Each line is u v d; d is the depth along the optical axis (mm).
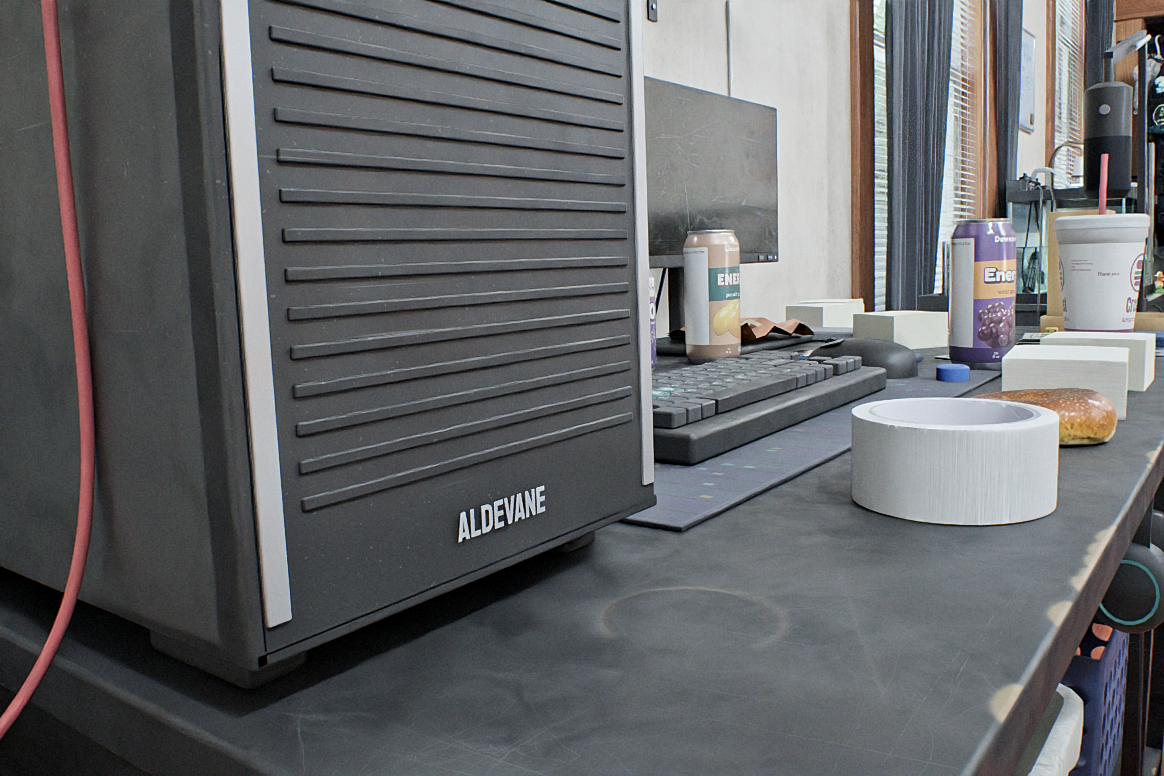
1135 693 1157
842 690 280
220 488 260
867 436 469
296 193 264
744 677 291
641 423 412
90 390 297
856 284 2090
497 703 279
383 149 290
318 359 275
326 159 272
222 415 255
